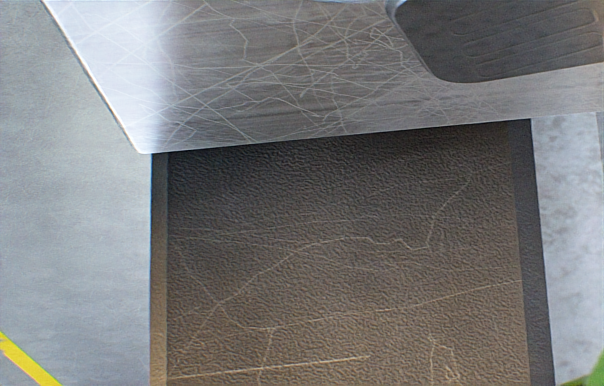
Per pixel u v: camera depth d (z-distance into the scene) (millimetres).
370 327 368
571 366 381
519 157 386
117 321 3271
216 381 365
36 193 2617
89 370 3588
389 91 355
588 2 263
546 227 397
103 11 312
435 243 375
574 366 381
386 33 330
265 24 322
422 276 372
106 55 329
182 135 369
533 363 363
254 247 378
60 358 3488
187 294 374
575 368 381
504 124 387
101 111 2349
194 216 382
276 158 387
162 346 370
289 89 351
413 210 379
